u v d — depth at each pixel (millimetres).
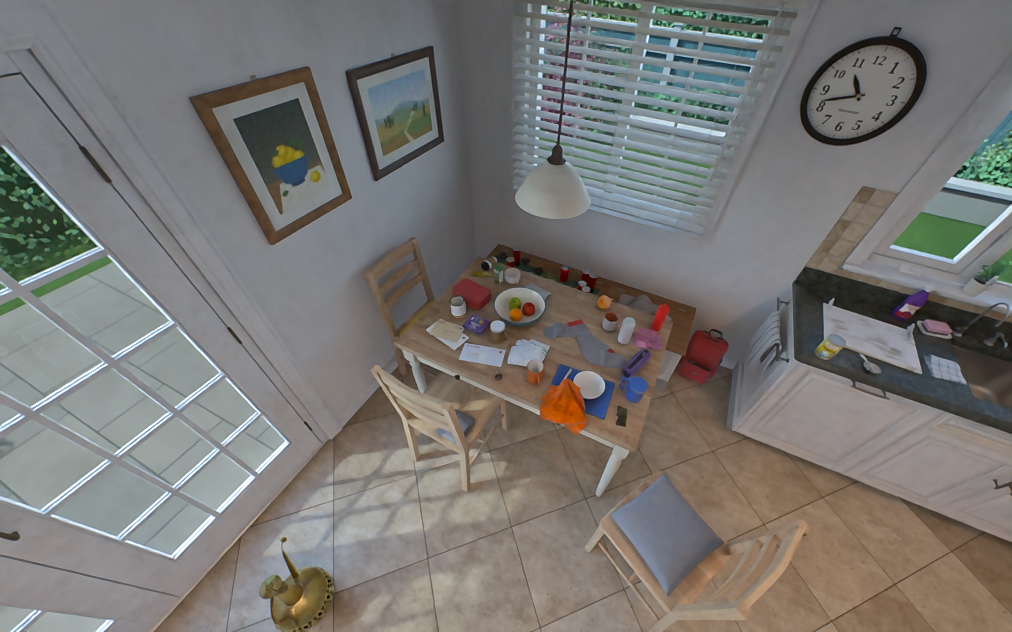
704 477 2310
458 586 1877
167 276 1295
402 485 2197
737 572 1366
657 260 2575
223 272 1434
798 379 1954
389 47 1788
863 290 2107
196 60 1168
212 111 1238
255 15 1266
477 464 2302
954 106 1525
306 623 1624
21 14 850
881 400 1833
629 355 1974
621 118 2018
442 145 2396
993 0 1323
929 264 1974
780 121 1798
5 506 1125
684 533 1585
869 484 2215
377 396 2595
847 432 2041
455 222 2849
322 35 1488
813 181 1896
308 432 2186
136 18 1024
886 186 1784
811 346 1875
